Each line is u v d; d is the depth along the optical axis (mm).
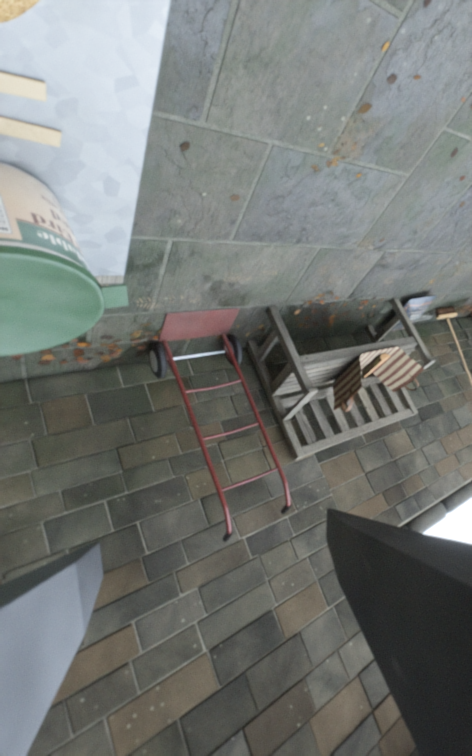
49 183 396
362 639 2277
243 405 2597
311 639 2137
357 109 1510
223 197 1588
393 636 81
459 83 1622
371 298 3078
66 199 418
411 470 3118
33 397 1999
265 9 1093
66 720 1540
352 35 1261
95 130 373
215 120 1301
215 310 2248
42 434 1944
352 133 1599
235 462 2389
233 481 2327
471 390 4066
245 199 1648
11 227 325
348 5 1179
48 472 1884
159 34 331
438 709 68
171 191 1458
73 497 1889
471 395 4026
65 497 1873
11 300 349
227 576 2067
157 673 1745
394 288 3102
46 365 2009
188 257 1793
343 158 1693
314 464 2669
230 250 1878
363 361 2868
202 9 1030
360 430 2917
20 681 68
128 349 2209
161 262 1745
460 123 1828
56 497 1856
